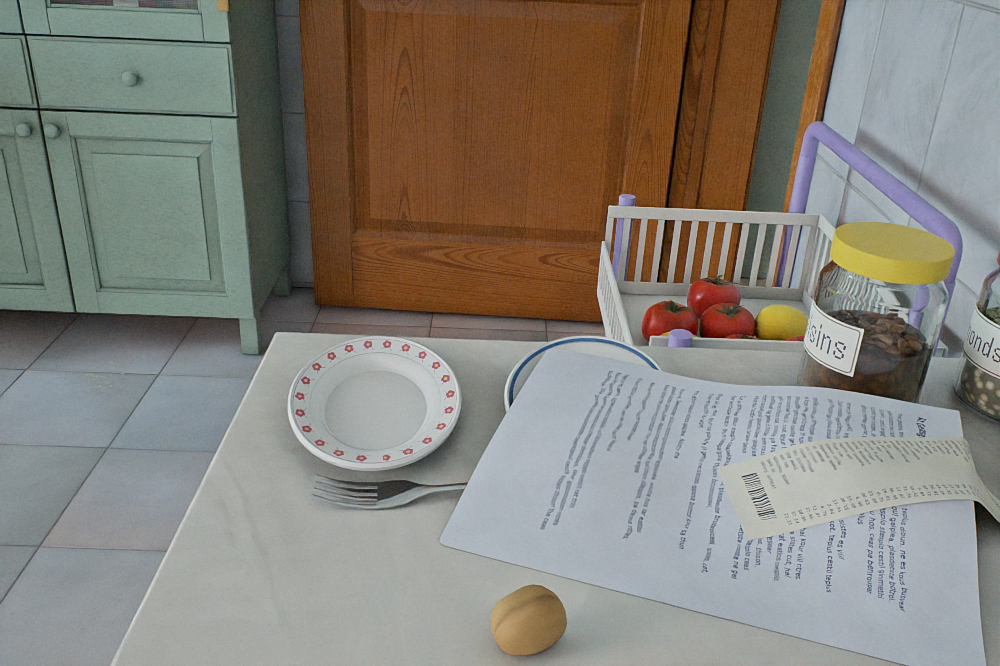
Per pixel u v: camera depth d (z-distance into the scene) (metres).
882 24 1.125
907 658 0.441
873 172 0.971
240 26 2.026
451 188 2.411
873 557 0.490
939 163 0.967
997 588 0.489
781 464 0.541
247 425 0.601
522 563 0.490
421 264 2.510
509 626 0.418
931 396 0.675
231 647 0.430
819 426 0.564
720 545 0.508
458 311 2.568
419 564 0.487
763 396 0.614
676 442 0.575
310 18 2.234
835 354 0.625
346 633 0.441
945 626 0.457
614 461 0.553
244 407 0.621
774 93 2.446
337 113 2.335
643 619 0.458
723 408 0.606
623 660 0.433
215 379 2.202
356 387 0.641
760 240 1.234
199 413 2.063
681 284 1.264
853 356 0.617
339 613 0.453
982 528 0.536
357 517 0.520
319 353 0.660
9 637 1.450
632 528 0.516
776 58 2.406
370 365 0.665
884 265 0.589
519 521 0.516
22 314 2.471
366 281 2.542
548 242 2.470
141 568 1.604
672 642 0.445
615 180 2.384
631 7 2.192
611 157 2.353
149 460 1.894
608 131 2.321
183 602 0.455
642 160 2.347
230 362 2.281
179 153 2.067
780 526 0.512
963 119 0.921
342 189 2.426
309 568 0.481
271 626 0.443
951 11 0.954
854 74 1.206
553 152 2.353
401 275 2.528
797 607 0.468
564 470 0.546
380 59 2.272
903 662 0.438
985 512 0.550
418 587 0.472
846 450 0.539
